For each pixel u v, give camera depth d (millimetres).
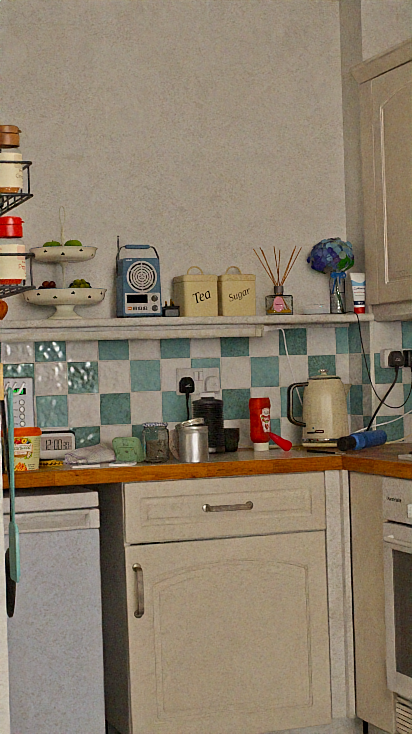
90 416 4448
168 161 4548
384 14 4616
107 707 4113
